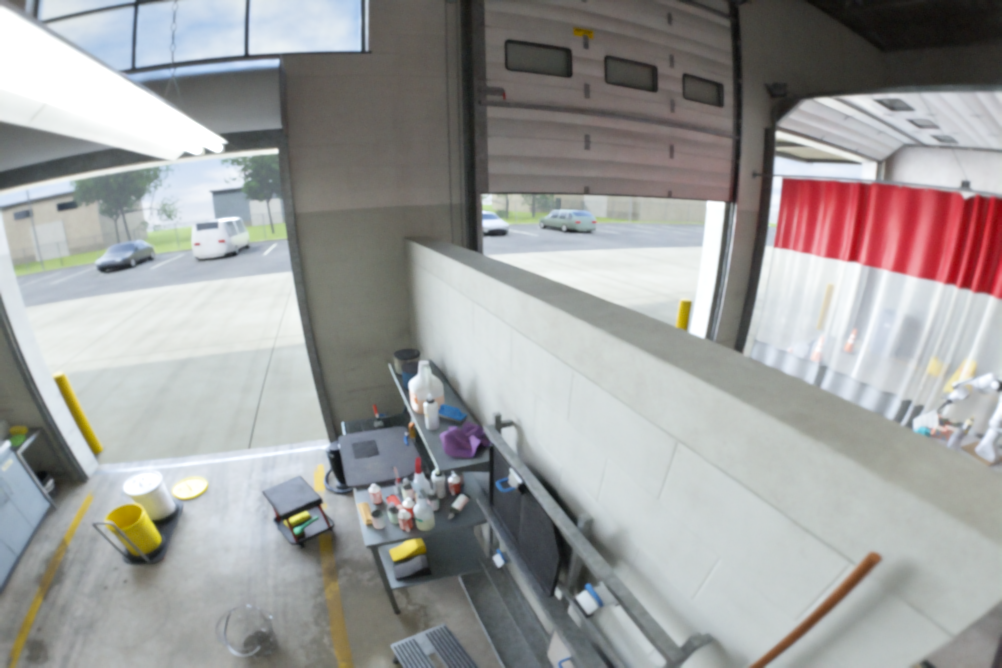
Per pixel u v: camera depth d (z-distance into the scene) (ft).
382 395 12.125
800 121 12.696
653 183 12.098
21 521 6.639
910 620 1.020
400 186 10.037
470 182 10.551
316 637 6.084
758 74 12.052
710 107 11.696
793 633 1.481
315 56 8.067
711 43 10.759
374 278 10.746
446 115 9.661
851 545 1.386
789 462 1.752
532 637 4.871
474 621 6.638
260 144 8.365
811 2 11.452
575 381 3.714
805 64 12.576
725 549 2.160
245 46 7.701
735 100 11.895
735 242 14.561
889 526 1.225
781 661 1.628
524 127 10.179
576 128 10.627
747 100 12.328
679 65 10.761
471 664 5.024
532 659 4.918
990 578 0.763
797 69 12.536
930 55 11.765
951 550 0.944
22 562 6.154
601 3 9.259
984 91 5.758
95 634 5.029
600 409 3.390
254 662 5.338
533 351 4.446
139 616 5.770
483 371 6.152
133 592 6.325
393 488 7.072
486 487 6.791
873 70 14.118
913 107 9.180
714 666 2.144
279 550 8.230
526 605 5.103
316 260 10.064
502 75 9.427
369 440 8.532
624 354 2.982
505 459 4.792
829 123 12.865
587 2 9.145
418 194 10.265
